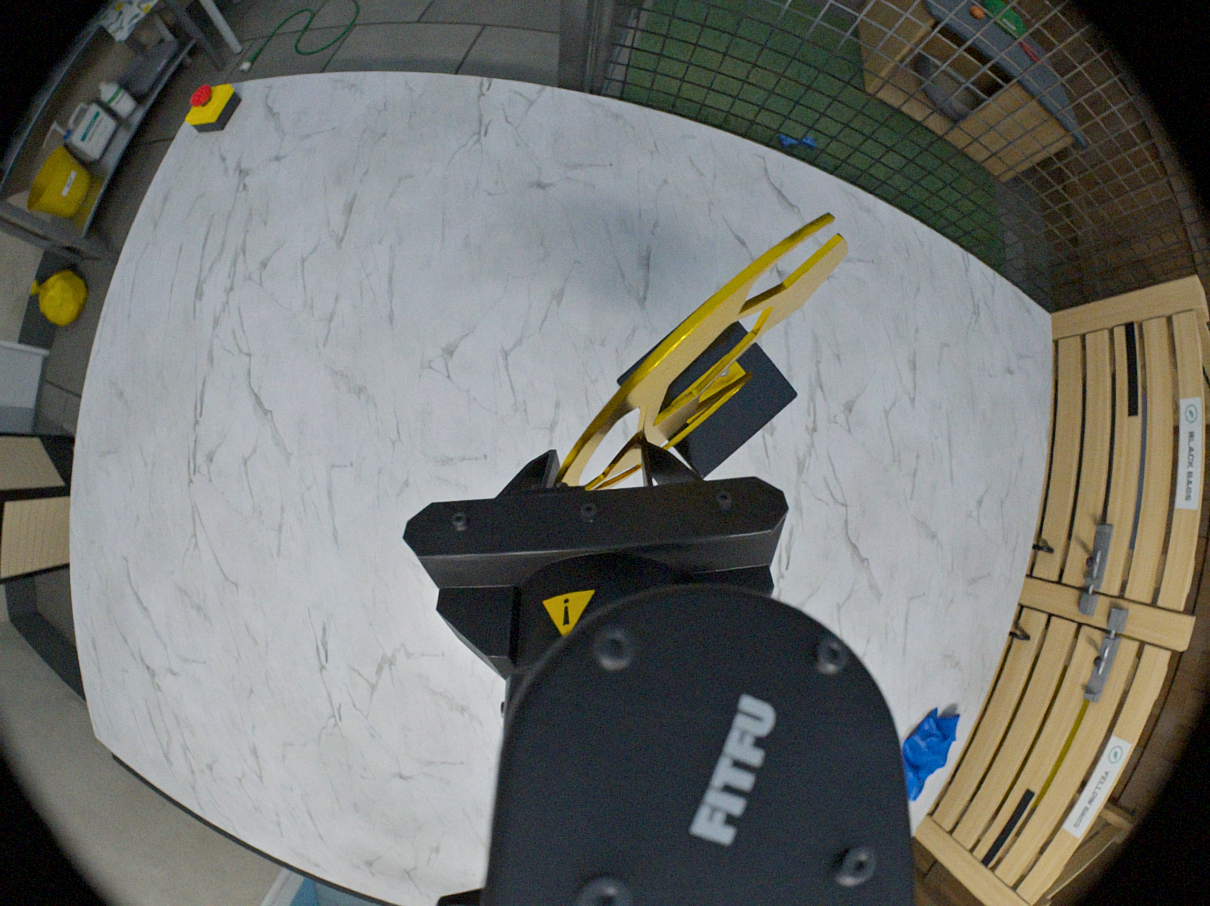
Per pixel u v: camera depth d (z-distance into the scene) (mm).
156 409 507
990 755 655
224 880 700
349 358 533
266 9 1261
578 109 554
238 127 512
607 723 56
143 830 660
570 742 53
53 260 1035
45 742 605
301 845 516
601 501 141
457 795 539
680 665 63
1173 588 336
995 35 858
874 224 587
